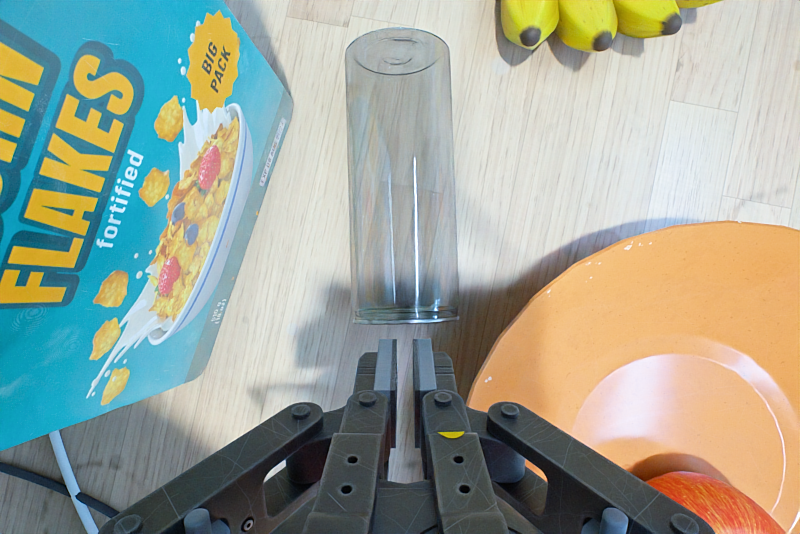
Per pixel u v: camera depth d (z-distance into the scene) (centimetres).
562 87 31.1
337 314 31.1
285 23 32.2
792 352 27.6
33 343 16.3
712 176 30.3
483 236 30.9
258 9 32.4
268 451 12.2
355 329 31.0
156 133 18.9
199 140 22.0
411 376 30.7
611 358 29.2
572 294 25.5
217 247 27.3
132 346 22.1
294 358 31.2
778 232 24.0
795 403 28.4
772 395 28.7
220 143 23.9
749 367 28.8
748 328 27.9
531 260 30.7
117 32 15.5
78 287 17.4
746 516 22.8
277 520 12.8
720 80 30.6
